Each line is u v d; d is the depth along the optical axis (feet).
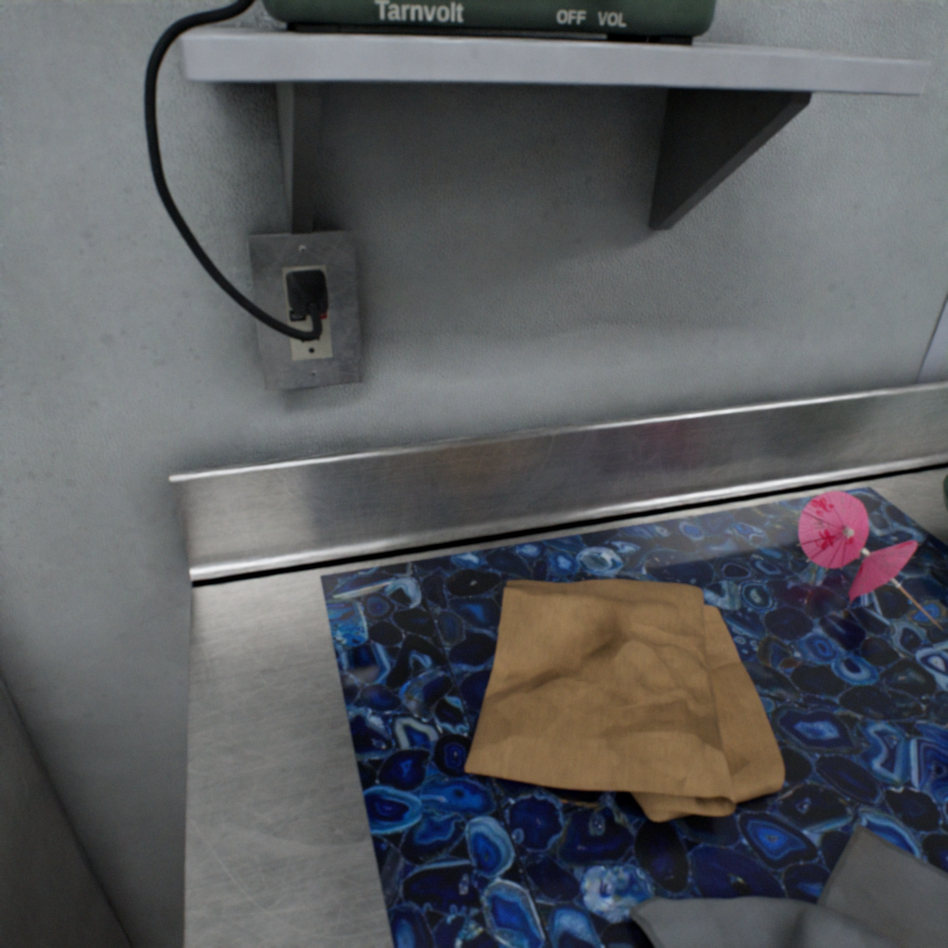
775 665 1.983
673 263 2.274
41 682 2.416
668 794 1.548
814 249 2.397
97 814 2.822
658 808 1.529
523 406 2.393
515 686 1.877
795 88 1.399
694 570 2.318
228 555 2.243
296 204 1.666
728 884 1.467
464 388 2.295
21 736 2.443
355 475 2.224
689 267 2.298
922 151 2.316
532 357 2.306
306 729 1.767
